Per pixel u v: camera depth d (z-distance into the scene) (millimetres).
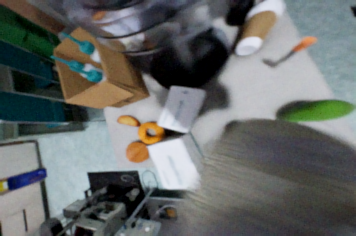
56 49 255
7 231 1603
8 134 988
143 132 309
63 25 1666
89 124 1617
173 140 181
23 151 1992
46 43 1280
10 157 1848
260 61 230
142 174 1248
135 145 320
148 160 333
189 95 221
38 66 1100
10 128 1001
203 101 273
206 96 271
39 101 956
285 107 215
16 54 963
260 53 230
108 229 851
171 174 182
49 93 1456
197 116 279
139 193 1263
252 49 212
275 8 175
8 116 756
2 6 1061
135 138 352
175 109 233
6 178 1935
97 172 1535
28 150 2048
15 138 1014
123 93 241
